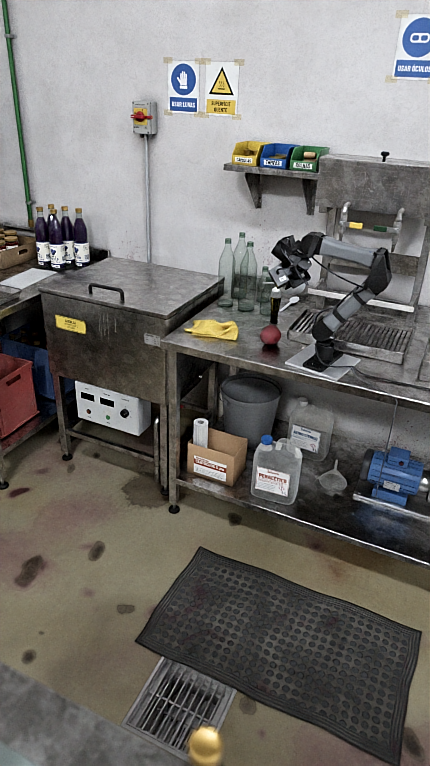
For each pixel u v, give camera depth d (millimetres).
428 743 1648
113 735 803
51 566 2187
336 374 1858
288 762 1587
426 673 1845
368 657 1884
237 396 2722
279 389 2604
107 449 2888
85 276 2503
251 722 1683
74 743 791
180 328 2175
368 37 1990
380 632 1972
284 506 2254
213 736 527
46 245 2743
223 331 2154
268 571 2199
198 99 2343
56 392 2612
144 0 2268
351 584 2164
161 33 2295
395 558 2062
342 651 1900
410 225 2198
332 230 2219
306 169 2086
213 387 2828
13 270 2736
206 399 3020
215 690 1768
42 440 2937
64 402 2649
